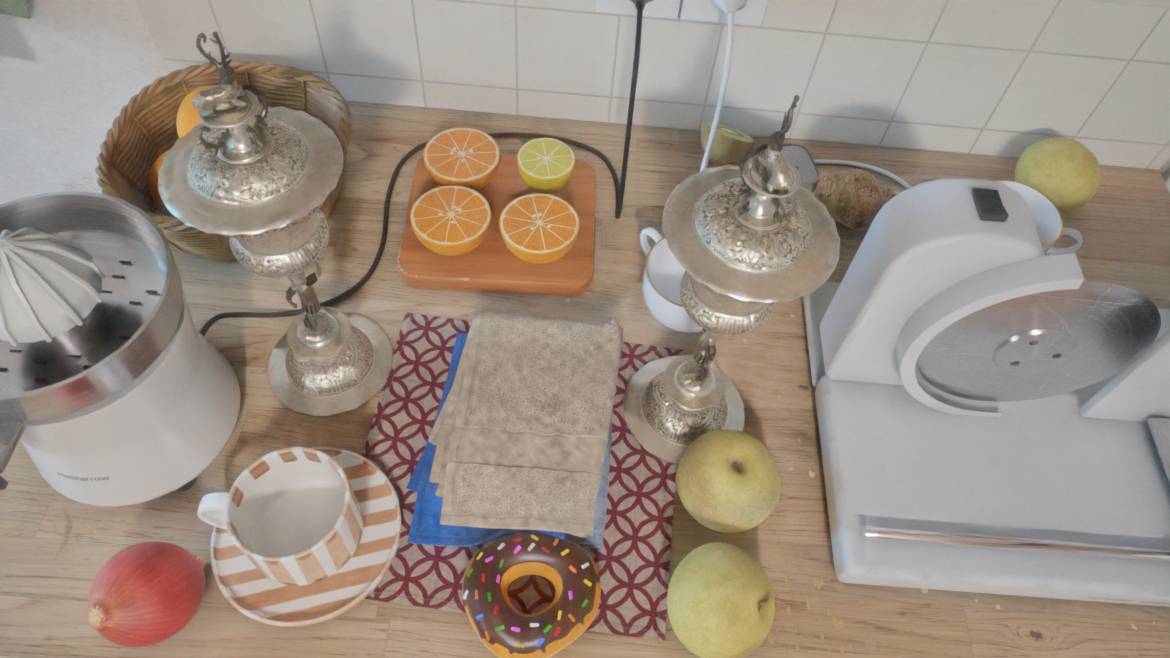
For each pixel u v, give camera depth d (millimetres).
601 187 894
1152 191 944
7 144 1040
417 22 858
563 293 803
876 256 620
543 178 809
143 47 905
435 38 873
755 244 514
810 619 649
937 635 648
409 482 688
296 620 617
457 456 665
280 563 582
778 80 893
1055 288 567
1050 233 840
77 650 603
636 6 734
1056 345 629
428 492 673
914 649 641
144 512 664
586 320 795
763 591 592
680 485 663
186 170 538
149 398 585
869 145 958
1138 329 612
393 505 671
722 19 787
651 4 778
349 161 893
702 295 575
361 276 808
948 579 636
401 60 899
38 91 965
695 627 579
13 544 643
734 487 632
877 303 628
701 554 603
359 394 728
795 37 848
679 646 631
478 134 844
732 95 913
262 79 852
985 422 713
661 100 924
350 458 692
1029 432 710
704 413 716
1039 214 856
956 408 708
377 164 893
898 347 663
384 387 739
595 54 879
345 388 725
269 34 880
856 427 702
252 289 791
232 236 533
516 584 649
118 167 779
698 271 518
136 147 805
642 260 841
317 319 703
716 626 573
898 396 722
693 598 581
